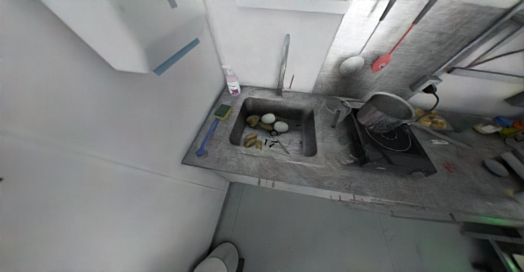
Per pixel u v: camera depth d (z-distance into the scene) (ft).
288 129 2.684
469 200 1.432
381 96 1.788
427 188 1.511
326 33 1.667
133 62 0.750
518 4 1.117
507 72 1.636
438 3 1.238
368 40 1.496
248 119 2.592
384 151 1.577
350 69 1.819
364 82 2.151
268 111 2.725
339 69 1.877
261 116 2.886
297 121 2.819
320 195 3.274
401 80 2.004
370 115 1.649
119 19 0.563
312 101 2.412
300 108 2.493
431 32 1.441
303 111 2.543
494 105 2.084
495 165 1.695
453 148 1.860
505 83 1.757
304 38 1.762
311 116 2.325
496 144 1.919
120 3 0.551
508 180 1.576
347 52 1.798
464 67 1.697
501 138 1.994
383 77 2.016
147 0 0.658
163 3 0.746
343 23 1.527
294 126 2.736
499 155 1.800
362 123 1.793
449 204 1.407
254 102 2.568
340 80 2.198
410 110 1.569
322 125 2.074
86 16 0.553
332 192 2.463
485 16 1.239
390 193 1.473
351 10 1.414
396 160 1.506
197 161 1.663
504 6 1.167
